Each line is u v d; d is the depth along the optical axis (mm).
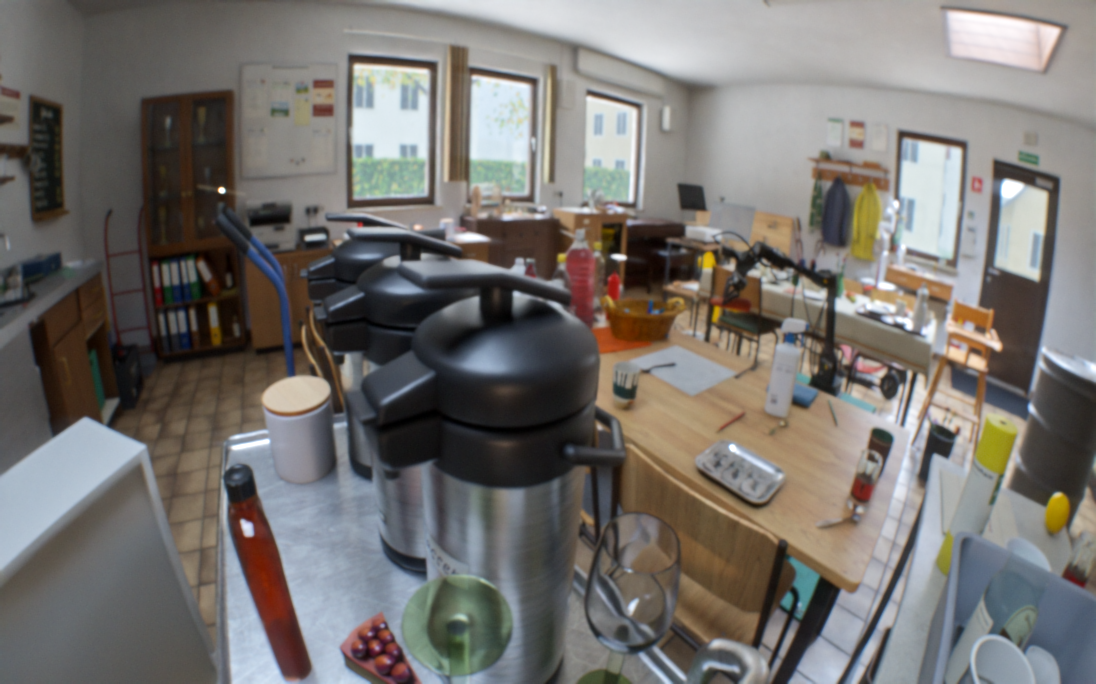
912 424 2397
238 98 3160
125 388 2206
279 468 660
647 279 6145
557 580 340
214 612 1183
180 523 1520
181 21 2683
